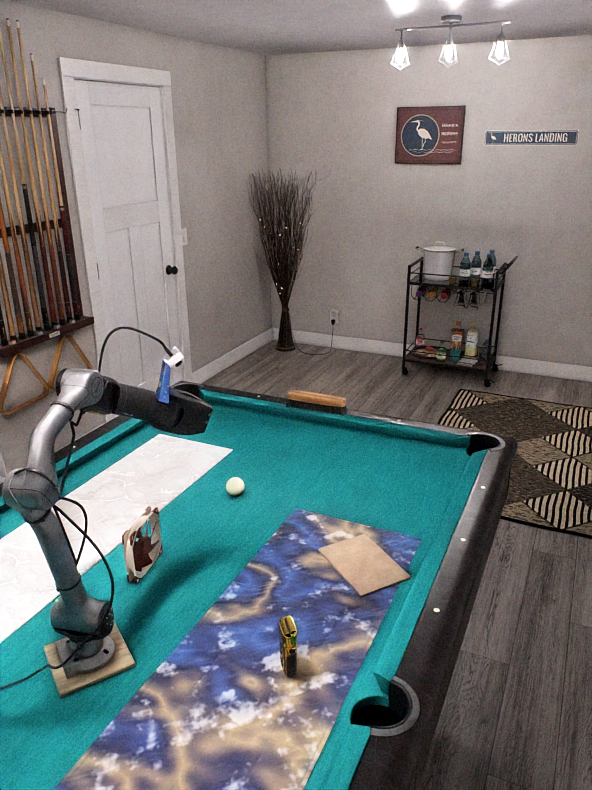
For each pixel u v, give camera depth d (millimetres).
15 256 3141
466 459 2163
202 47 4319
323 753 1143
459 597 1470
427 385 4846
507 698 2165
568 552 2912
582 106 4306
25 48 3060
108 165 3698
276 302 5812
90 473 2097
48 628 1439
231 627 1436
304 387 4831
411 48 4624
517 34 4107
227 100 4689
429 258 4745
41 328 3341
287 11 3257
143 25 3633
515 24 3722
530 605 2589
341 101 4959
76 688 1273
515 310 4948
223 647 1380
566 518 3151
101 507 1900
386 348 5497
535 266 4777
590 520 3133
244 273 5305
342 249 5371
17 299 3173
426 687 1231
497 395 4626
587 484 3452
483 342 5139
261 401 2543
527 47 4322
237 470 2107
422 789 1868
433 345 5325
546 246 4698
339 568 1620
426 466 2121
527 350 5014
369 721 1355
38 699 1258
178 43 4085
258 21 3539
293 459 2174
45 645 1378
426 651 1312
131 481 2041
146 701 1250
